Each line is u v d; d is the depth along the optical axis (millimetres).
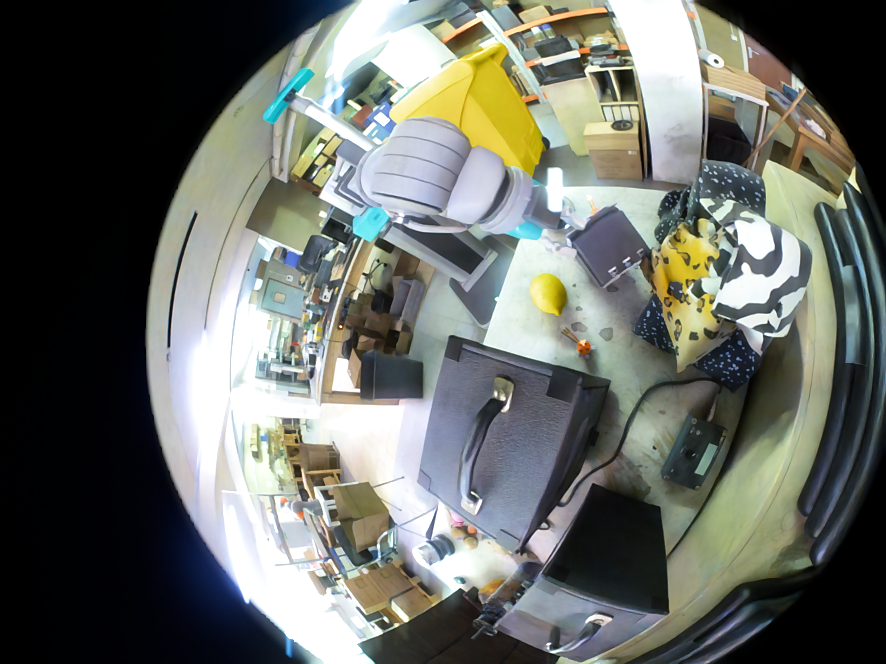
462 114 873
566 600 114
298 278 4021
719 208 176
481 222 186
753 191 156
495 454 186
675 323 278
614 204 278
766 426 186
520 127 1250
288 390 3598
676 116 599
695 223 254
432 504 1529
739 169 160
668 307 289
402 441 1829
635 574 133
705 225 238
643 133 855
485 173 139
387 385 1466
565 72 738
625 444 372
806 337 128
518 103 1148
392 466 1861
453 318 1774
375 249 3142
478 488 186
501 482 177
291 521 2081
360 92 1678
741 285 149
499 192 153
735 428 271
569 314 480
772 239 102
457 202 147
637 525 236
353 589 783
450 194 141
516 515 163
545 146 1688
